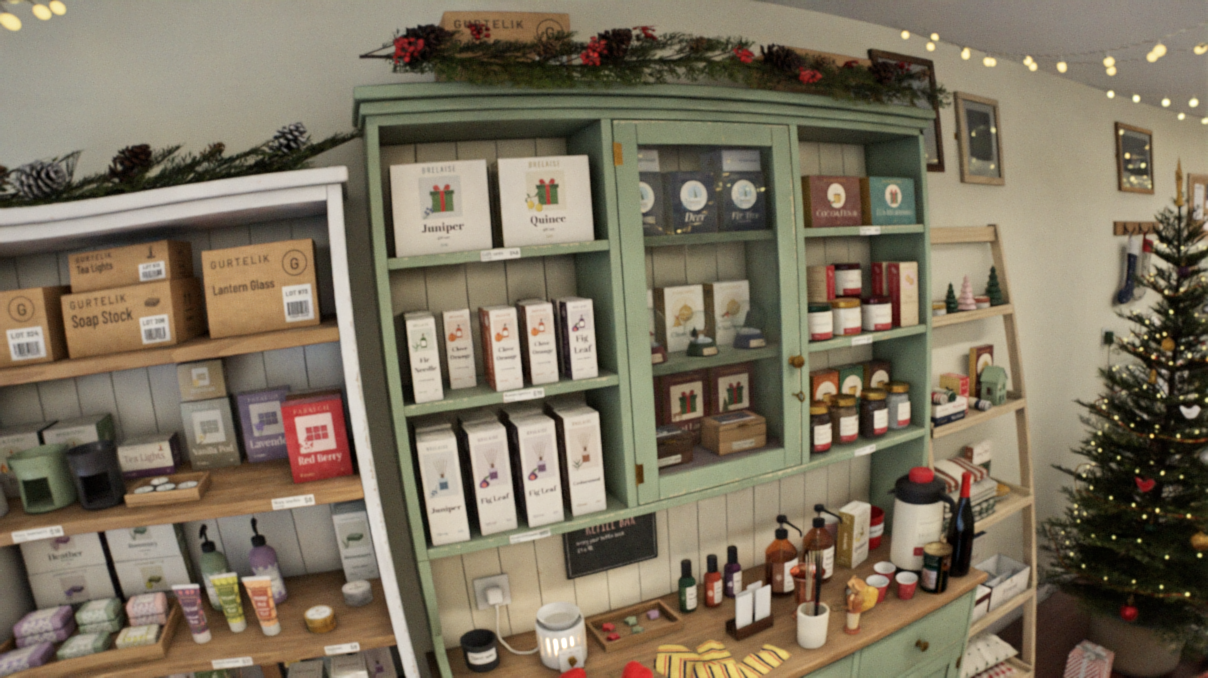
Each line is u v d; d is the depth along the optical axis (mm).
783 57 1305
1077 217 2371
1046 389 2374
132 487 1020
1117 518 2083
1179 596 1688
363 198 1322
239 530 1257
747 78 1279
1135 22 1531
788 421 1512
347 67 1270
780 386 1508
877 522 1793
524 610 1542
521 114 1191
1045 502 2493
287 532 1301
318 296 1120
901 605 1492
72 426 999
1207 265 2676
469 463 1280
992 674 1913
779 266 1455
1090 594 2038
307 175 946
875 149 1754
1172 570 1831
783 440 1519
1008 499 2009
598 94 1229
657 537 1665
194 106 1147
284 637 1058
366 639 1074
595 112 1247
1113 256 2549
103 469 908
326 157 1280
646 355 1348
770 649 1376
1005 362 2220
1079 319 2443
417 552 1205
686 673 1336
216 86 1161
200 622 1006
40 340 853
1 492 871
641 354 1343
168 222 914
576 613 1431
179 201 871
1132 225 2588
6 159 1000
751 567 1801
